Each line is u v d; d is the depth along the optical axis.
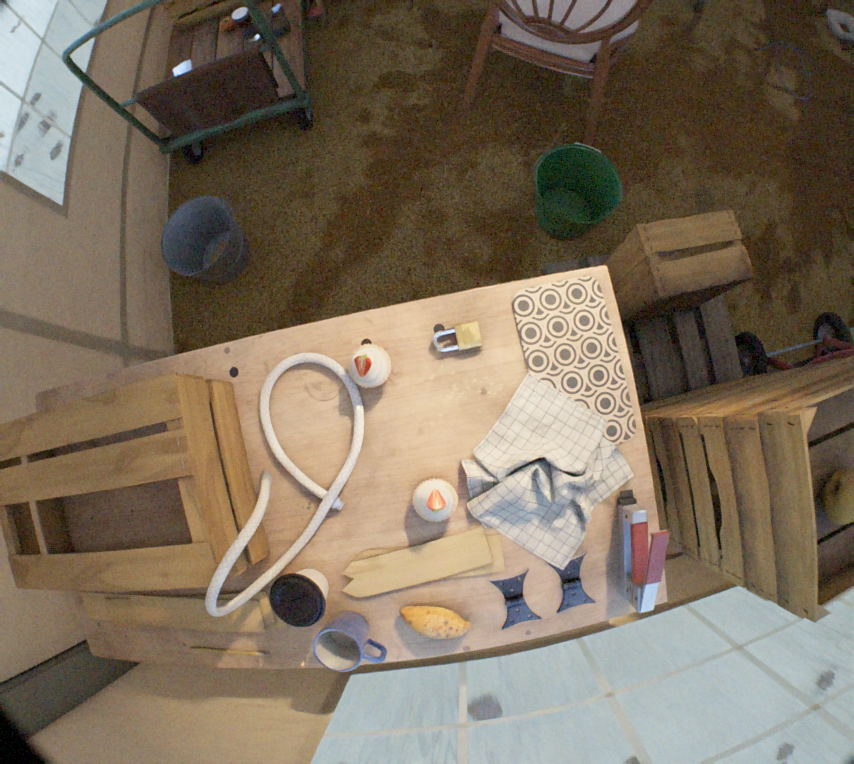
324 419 0.821
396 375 0.827
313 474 0.811
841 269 1.699
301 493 0.808
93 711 0.681
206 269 1.491
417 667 0.948
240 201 1.783
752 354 1.500
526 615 0.772
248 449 0.818
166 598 0.774
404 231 1.749
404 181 1.772
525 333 0.825
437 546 0.784
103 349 1.275
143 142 1.607
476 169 1.771
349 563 0.792
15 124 0.856
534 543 0.788
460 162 1.776
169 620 0.769
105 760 0.516
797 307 1.685
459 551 0.783
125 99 1.453
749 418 0.641
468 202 1.756
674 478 0.945
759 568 0.632
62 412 0.631
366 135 1.800
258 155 1.804
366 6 1.888
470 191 1.761
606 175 1.544
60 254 1.095
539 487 0.767
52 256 1.057
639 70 1.818
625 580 0.749
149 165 1.659
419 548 0.785
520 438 0.808
